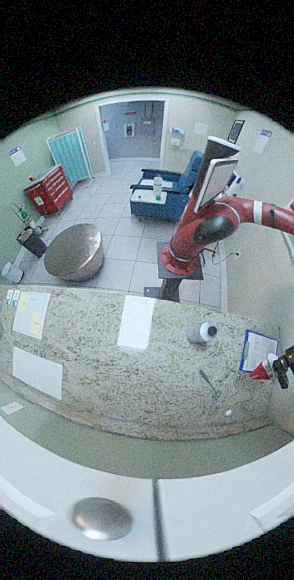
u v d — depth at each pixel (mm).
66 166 1118
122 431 480
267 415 568
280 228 271
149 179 1328
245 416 582
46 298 623
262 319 865
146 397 589
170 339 628
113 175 1997
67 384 579
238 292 1255
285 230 259
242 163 640
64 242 1206
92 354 606
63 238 1215
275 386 598
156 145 1566
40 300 621
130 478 60
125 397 586
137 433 485
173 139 917
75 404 567
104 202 1813
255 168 496
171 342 626
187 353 622
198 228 366
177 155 1342
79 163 1203
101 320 628
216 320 647
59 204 1527
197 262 667
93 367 598
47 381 574
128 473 259
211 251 1587
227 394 600
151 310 642
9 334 592
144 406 583
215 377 611
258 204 270
